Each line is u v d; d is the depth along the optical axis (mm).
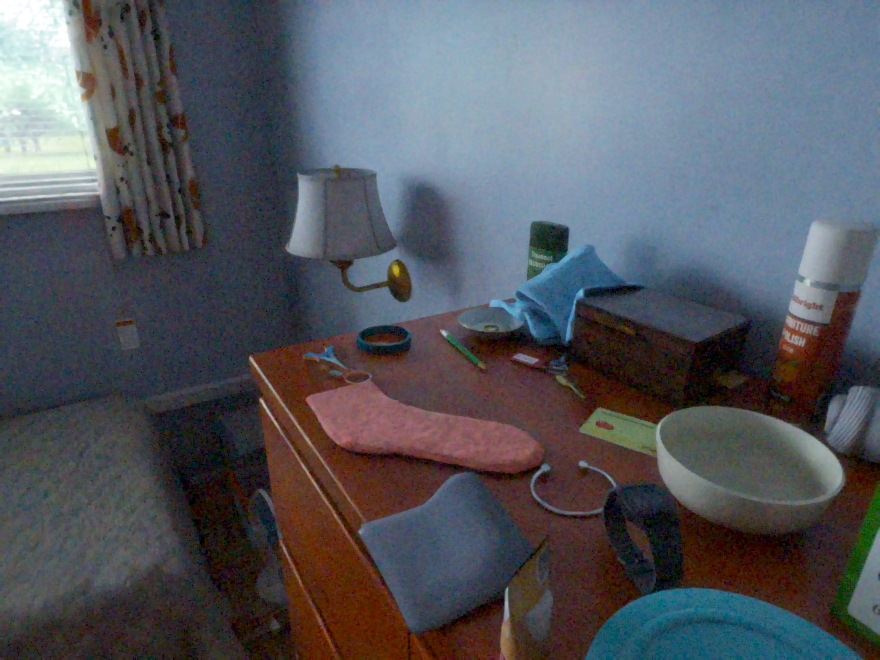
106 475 1638
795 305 516
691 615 267
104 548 1376
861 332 568
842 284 483
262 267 2294
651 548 338
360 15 1331
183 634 1387
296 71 1762
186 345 2241
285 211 2164
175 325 2193
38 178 1883
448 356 687
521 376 639
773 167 608
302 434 533
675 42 674
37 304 1932
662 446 420
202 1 1885
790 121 584
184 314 2197
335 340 730
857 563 329
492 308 785
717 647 253
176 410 2283
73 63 1689
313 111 1709
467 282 1172
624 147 768
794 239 605
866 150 533
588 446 512
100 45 1685
